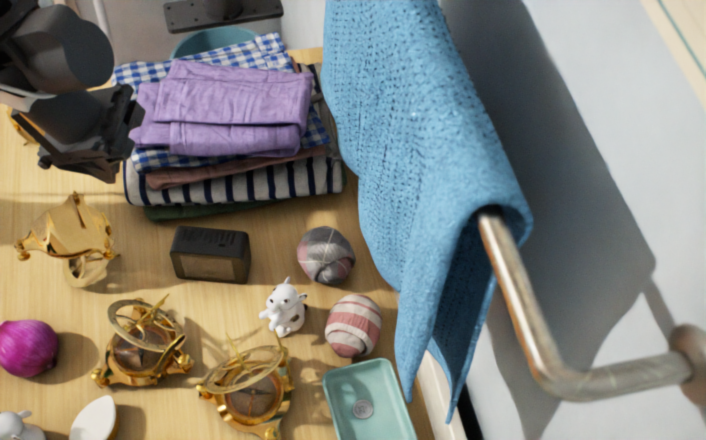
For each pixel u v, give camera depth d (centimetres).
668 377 36.1
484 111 44.6
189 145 101.9
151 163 102.7
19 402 91.9
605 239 49.1
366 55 59.9
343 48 62.9
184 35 231.5
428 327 52.1
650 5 36.2
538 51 54.6
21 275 101.6
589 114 48.5
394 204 57.9
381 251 65.5
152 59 236.4
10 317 98.2
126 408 92.1
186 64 112.1
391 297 102.4
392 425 92.1
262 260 104.7
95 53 65.7
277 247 106.0
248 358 91.6
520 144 60.6
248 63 114.5
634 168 44.2
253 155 103.0
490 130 43.9
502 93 62.7
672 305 42.5
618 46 43.8
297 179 107.6
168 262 103.8
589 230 51.1
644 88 41.9
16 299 99.6
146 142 102.4
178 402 92.9
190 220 107.8
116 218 107.4
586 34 47.3
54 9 63.2
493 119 65.7
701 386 36.0
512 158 62.8
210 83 107.9
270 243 106.3
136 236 105.9
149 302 100.3
